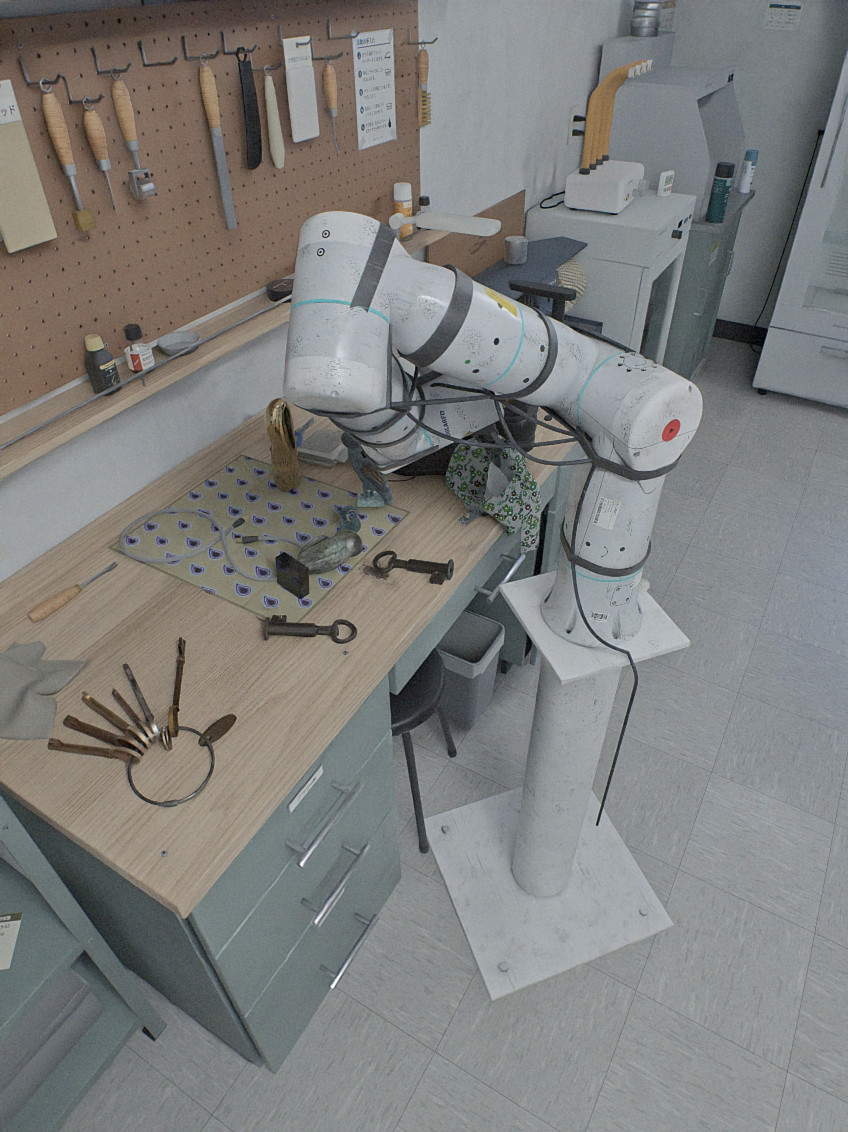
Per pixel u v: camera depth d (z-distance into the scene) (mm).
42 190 1013
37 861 1009
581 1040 1451
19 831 963
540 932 1606
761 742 1998
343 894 1329
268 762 998
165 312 1328
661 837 1789
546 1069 1413
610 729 2040
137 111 1144
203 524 1409
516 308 802
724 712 2079
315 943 1286
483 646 2030
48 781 976
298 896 1152
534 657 2074
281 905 1106
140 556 1337
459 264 2233
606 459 915
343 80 1527
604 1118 1348
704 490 2926
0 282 1048
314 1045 1450
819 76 3185
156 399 1407
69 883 1242
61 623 1208
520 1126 1341
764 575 2528
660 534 2711
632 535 992
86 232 1140
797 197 3498
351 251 685
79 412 1164
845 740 1997
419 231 1810
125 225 1196
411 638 1207
